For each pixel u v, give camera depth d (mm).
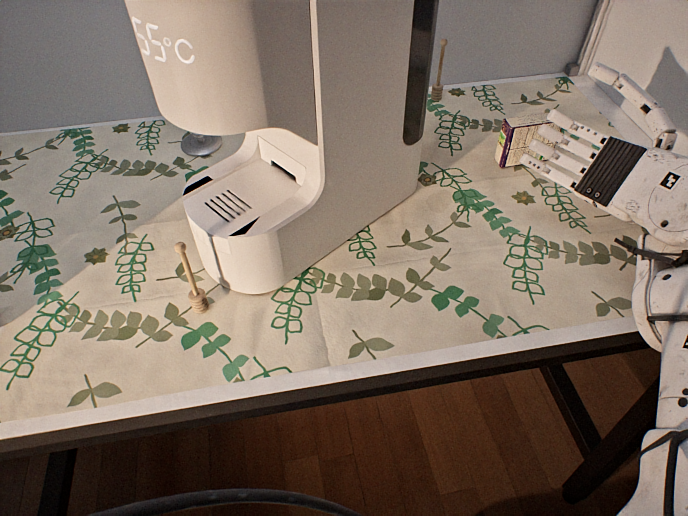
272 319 614
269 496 242
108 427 543
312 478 1265
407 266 666
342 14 471
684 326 429
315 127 533
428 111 909
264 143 637
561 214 729
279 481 1261
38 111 867
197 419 585
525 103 922
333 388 568
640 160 508
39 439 535
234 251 580
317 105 516
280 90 471
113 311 624
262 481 1262
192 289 597
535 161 644
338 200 629
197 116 460
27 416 536
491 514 1205
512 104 921
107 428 544
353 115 561
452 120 887
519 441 1320
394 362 574
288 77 470
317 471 1276
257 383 559
